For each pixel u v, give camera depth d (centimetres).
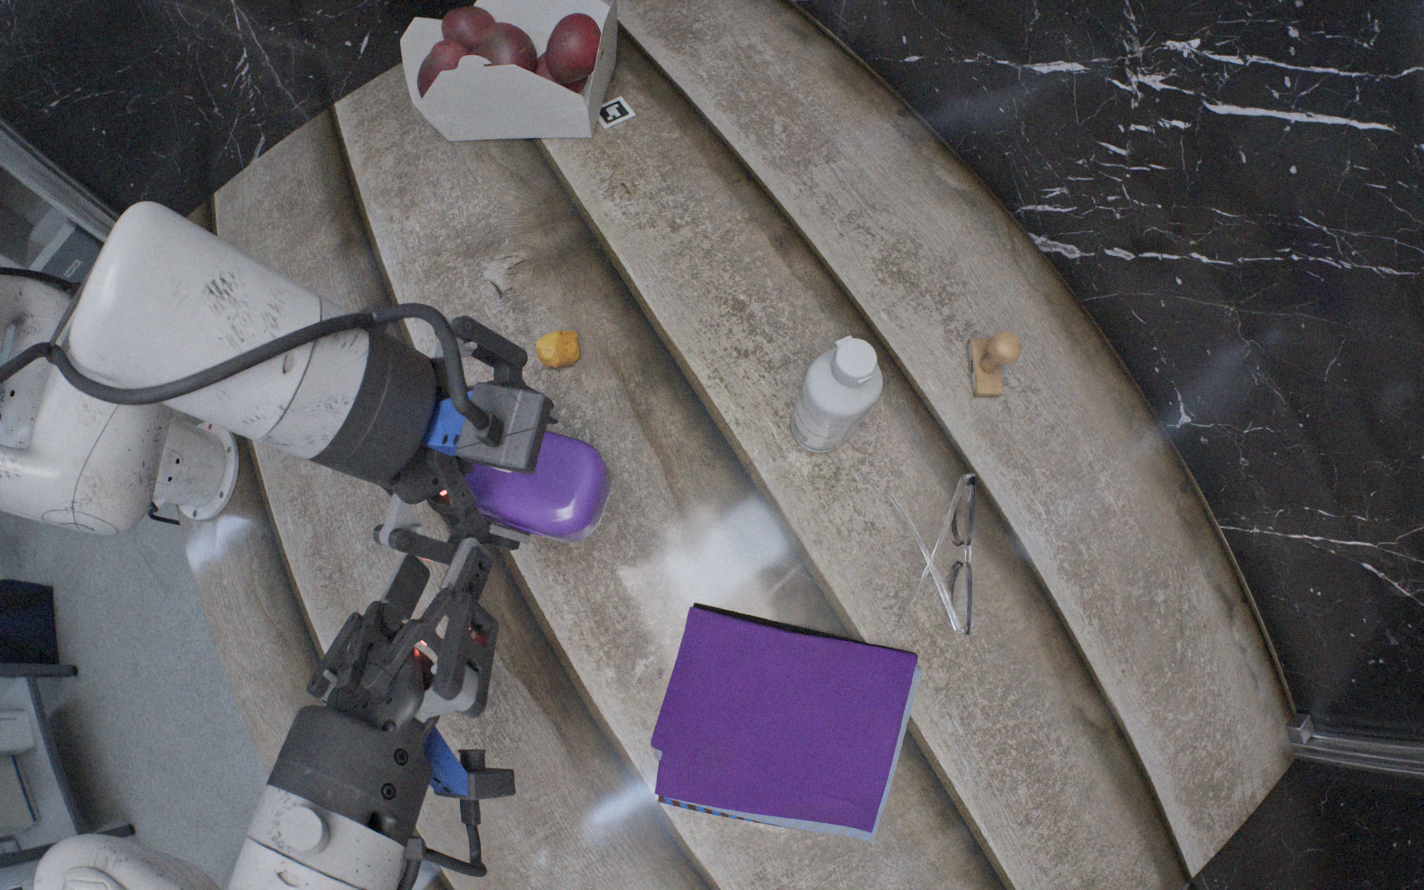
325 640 53.9
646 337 60.8
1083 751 49.7
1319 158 25.7
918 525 55.8
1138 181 44.4
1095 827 47.5
